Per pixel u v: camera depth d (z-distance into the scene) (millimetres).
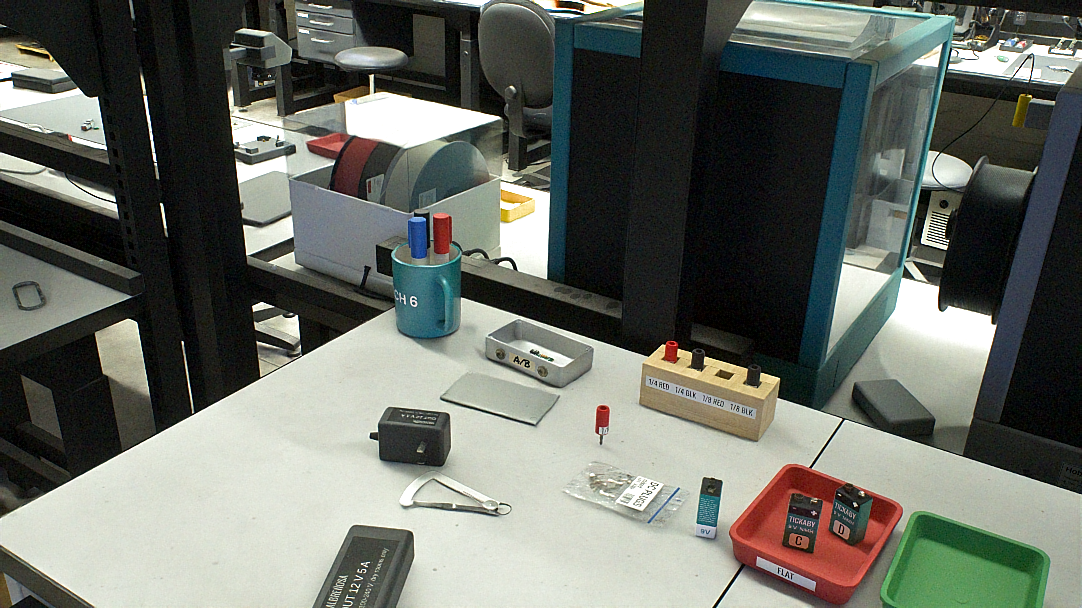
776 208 1147
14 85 2729
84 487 869
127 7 1401
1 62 3002
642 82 1024
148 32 1438
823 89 1066
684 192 1044
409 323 1135
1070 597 777
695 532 830
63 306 1502
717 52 1007
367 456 924
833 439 974
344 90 5629
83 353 1612
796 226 1141
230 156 1500
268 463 910
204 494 865
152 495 861
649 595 765
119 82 1422
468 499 869
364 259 1550
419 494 874
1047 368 1042
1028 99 1113
